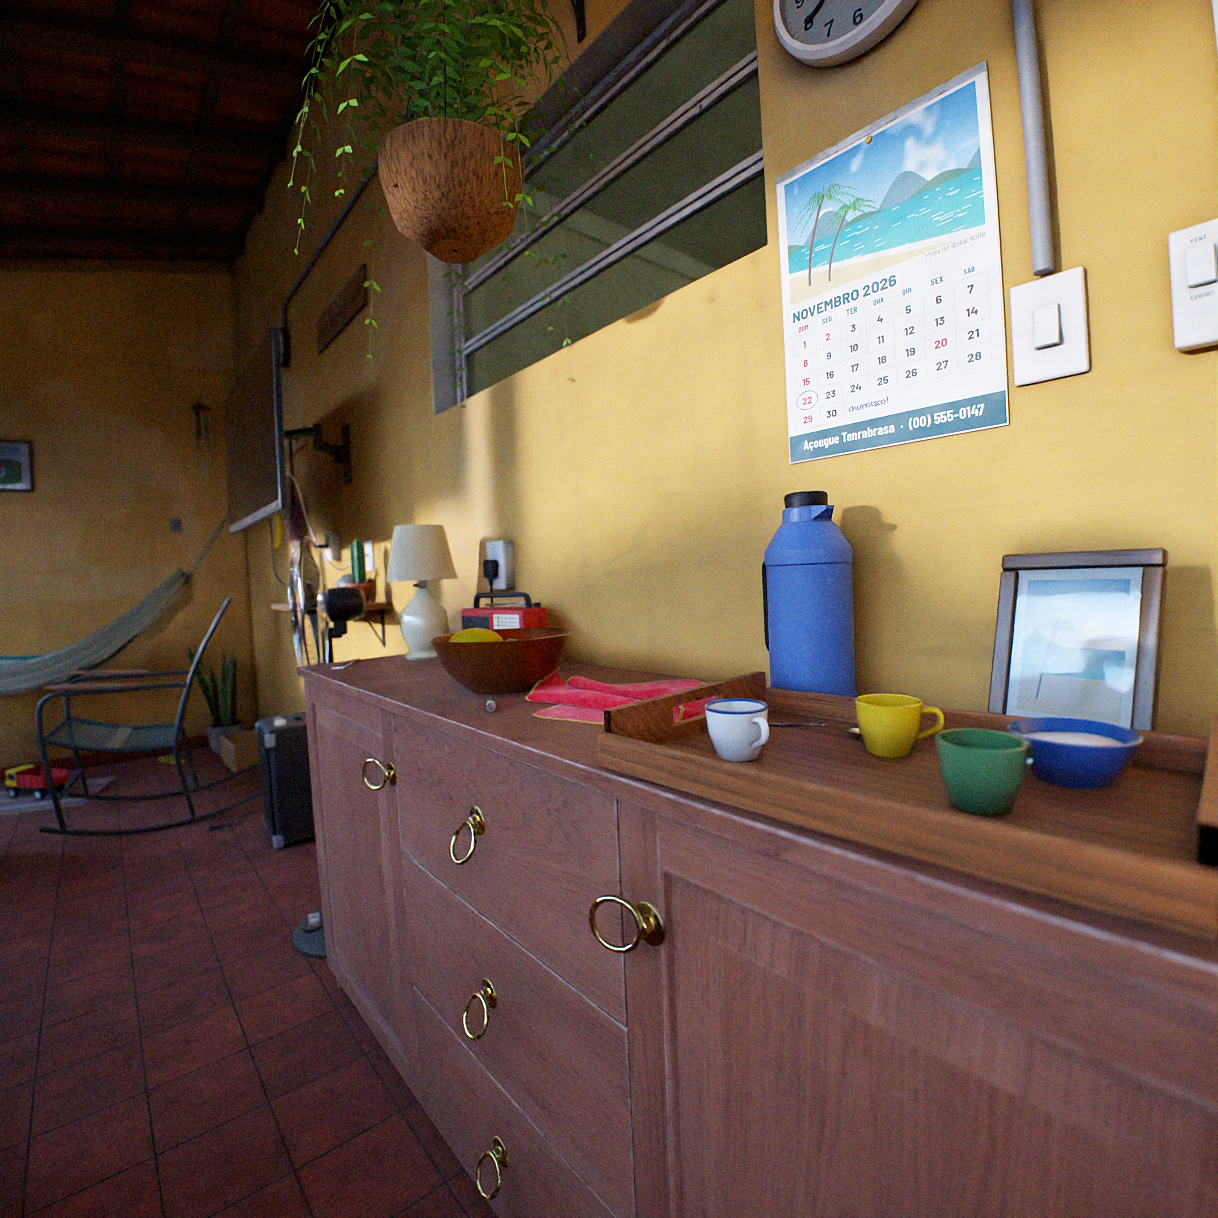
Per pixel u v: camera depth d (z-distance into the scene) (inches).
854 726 27.56
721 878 19.96
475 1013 34.80
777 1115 18.73
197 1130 43.78
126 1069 49.72
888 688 32.90
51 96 93.96
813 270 34.51
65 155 107.65
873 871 15.41
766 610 35.75
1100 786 18.40
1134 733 18.80
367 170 47.14
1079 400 25.56
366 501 91.80
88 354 142.45
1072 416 25.80
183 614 156.10
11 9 74.34
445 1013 38.17
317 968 64.08
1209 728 22.88
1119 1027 11.87
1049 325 25.75
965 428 29.04
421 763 38.19
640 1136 23.96
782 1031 18.44
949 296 29.13
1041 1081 13.14
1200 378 22.45
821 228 33.94
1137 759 20.42
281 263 123.70
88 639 117.69
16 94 88.54
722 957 20.16
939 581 30.56
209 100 102.00
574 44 49.32
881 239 31.43
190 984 61.45
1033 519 27.22
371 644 93.76
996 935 13.66
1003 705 25.51
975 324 28.35
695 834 20.74
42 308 136.42
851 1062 16.68
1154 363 23.50
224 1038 53.65
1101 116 24.01
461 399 74.21
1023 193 26.47
